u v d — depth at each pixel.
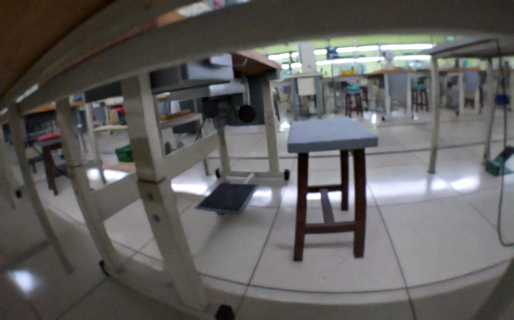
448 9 0.120
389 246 0.586
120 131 4.945
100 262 0.542
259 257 0.678
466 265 0.348
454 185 0.800
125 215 1.001
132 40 0.226
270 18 0.174
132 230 0.863
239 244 0.763
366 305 0.385
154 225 0.370
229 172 1.454
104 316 0.366
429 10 0.127
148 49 0.220
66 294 0.401
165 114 1.301
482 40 0.457
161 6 0.172
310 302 0.447
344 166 0.831
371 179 1.137
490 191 0.612
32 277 0.408
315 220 0.860
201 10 0.805
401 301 0.353
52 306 0.327
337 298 0.439
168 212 0.357
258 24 0.178
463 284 0.294
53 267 0.506
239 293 0.514
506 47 0.480
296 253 0.630
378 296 0.400
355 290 0.449
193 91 0.770
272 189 1.232
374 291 0.424
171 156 0.919
